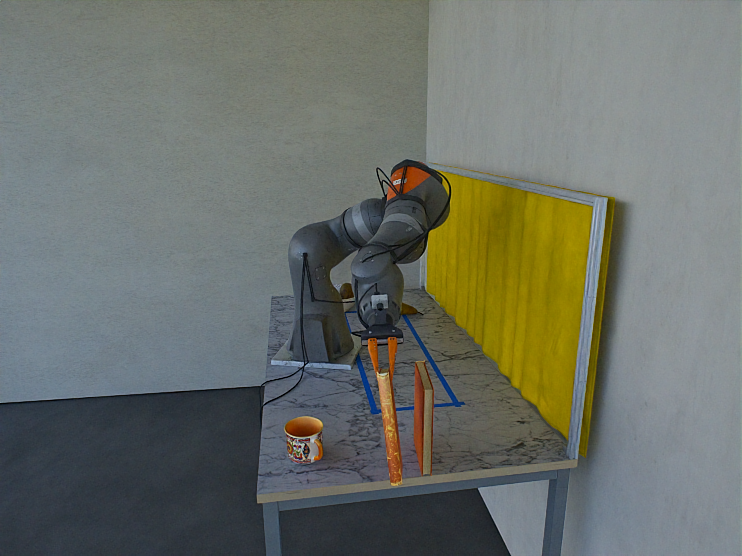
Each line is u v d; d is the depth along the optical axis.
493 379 1.642
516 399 1.518
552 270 1.335
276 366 1.748
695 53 0.893
